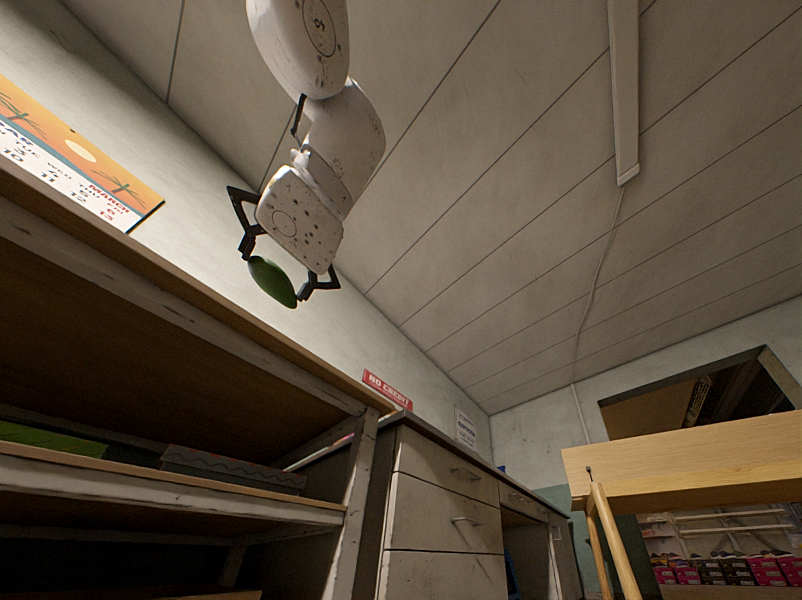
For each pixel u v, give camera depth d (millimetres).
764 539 3023
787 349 1420
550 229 1154
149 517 388
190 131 864
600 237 1186
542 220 1123
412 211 1086
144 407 459
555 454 2031
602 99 832
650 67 779
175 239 748
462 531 592
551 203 1070
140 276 252
